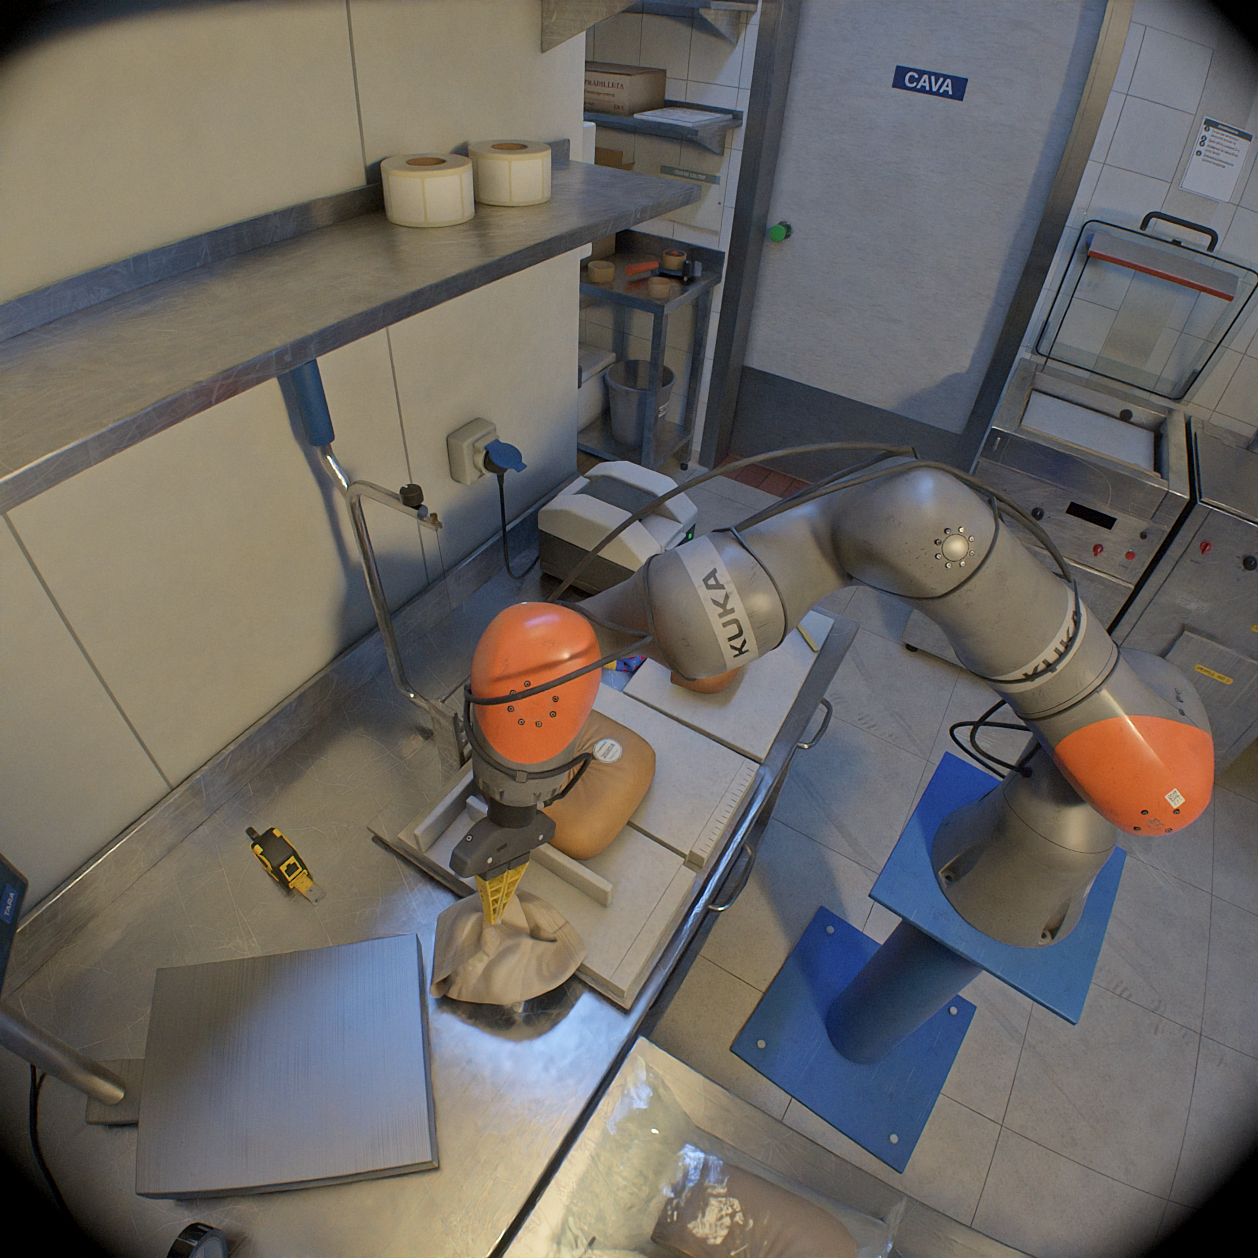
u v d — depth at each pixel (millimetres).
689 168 2577
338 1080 692
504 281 1091
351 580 1068
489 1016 815
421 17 764
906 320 2652
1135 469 1816
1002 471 1978
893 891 1043
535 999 834
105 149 555
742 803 1023
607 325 3179
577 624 680
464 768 1006
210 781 952
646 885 896
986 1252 646
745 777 1022
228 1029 716
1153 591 1918
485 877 748
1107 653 721
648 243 2837
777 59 2233
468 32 829
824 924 1789
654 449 2908
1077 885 919
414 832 882
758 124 2373
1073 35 1872
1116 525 1881
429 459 1110
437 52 805
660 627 685
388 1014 745
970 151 2219
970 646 711
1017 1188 1357
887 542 640
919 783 2132
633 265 2613
